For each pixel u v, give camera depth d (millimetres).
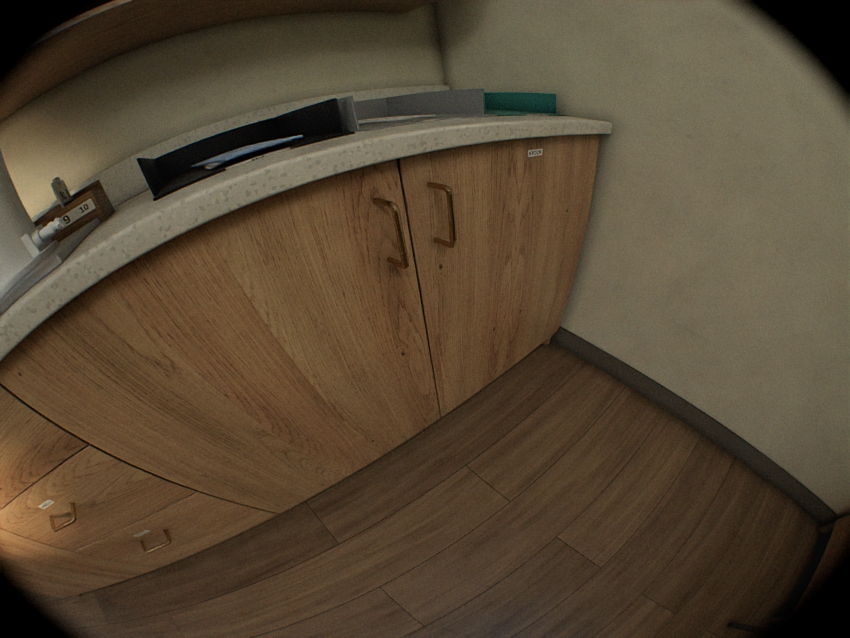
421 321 534
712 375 647
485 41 519
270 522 716
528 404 965
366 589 556
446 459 856
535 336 946
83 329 198
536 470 789
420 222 401
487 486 774
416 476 822
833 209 192
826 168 160
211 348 316
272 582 557
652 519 586
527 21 397
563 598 469
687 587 367
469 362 751
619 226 674
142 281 225
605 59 374
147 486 340
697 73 255
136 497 331
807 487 355
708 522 509
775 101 165
